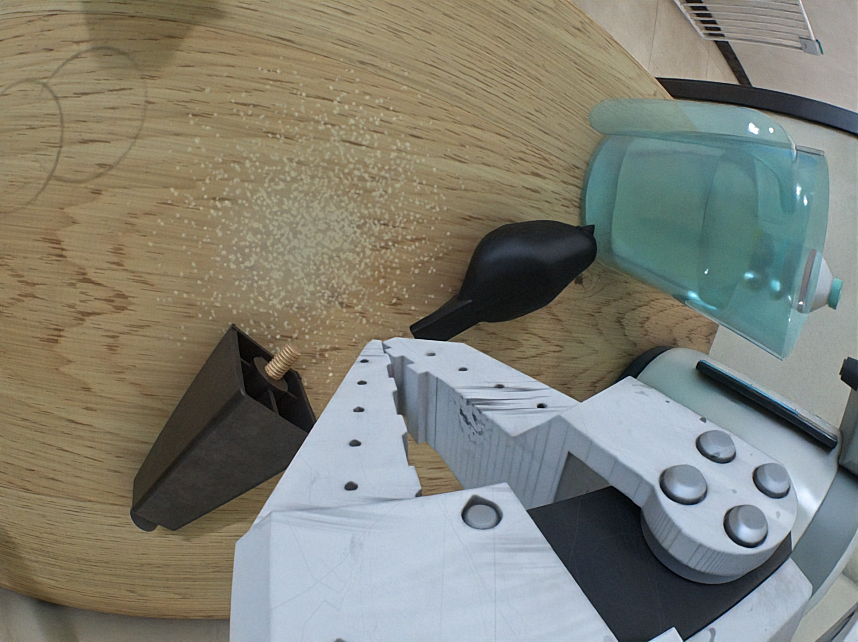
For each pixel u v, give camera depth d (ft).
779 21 3.372
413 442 0.809
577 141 0.745
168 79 0.396
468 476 0.257
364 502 0.166
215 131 0.455
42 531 0.458
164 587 0.636
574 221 0.814
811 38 2.694
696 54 5.084
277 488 0.171
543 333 0.882
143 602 0.619
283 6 0.426
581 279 0.886
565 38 0.646
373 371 0.285
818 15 2.409
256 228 0.530
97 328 0.455
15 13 0.205
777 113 1.919
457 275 0.718
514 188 0.712
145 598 0.619
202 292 0.521
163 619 0.687
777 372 1.975
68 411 0.457
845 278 1.554
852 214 1.475
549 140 0.712
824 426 0.683
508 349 0.845
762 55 4.659
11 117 0.283
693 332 1.342
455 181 0.651
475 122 0.629
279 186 0.523
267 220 0.532
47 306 0.403
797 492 0.580
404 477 0.182
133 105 0.385
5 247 0.340
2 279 0.349
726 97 2.260
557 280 0.600
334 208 0.572
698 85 2.464
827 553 0.430
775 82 5.176
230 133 0.466
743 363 2.210
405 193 0.618
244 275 0.544
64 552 0.492
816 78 3.948
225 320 0.551
